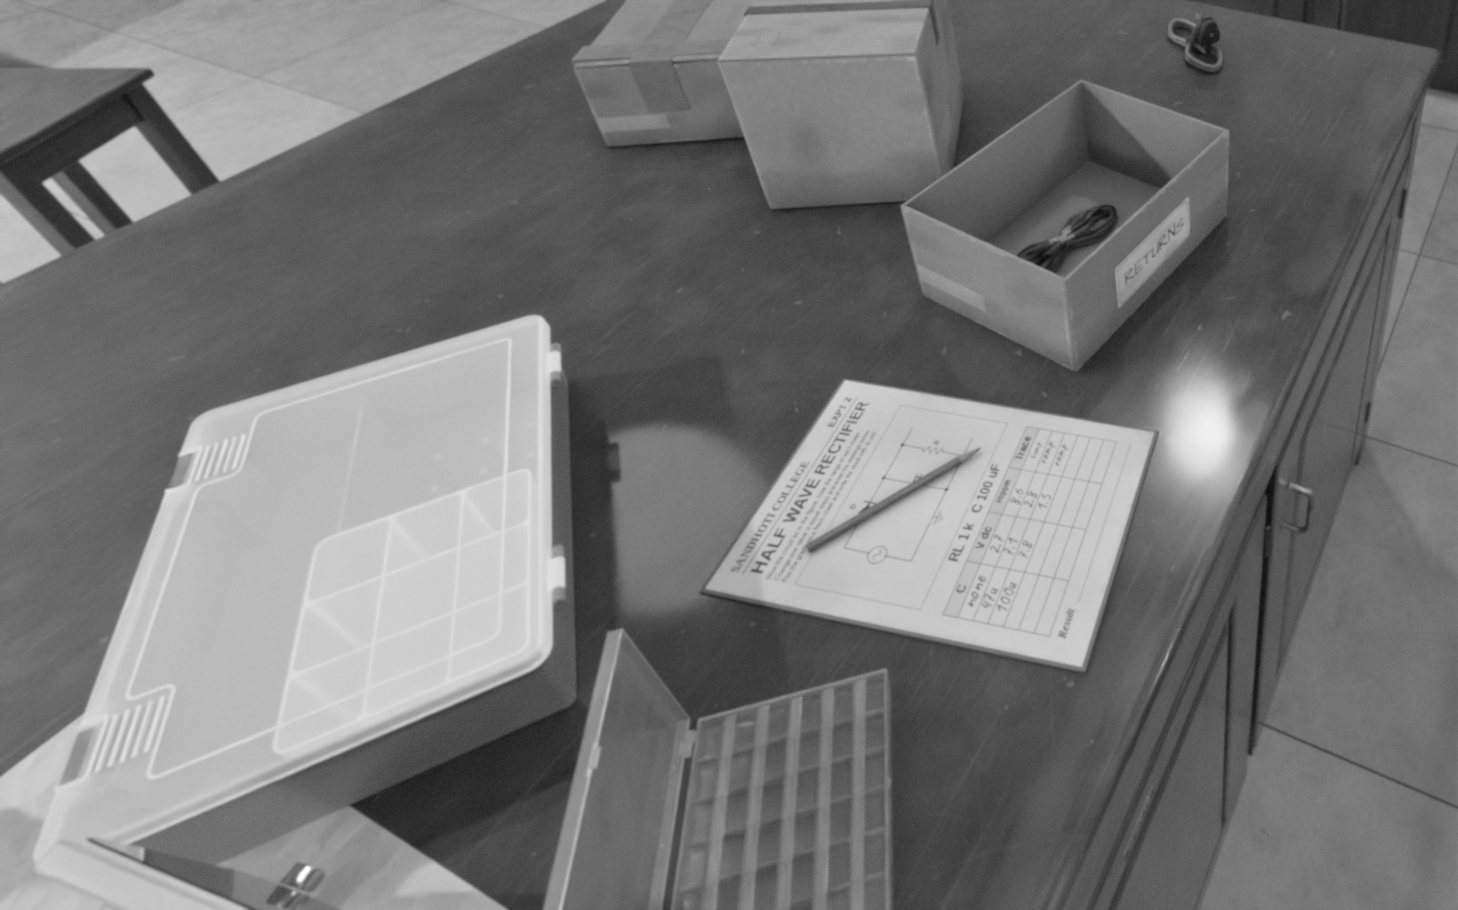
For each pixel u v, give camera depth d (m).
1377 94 1.294
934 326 0.927
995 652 0.668
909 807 0.591
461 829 0.578
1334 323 1.091
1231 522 0.764
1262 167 1.152
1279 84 1.311
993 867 0.566
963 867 0.566
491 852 0.568
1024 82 1.305
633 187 1.100
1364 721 1.468
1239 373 0.884
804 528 0.744
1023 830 0.582
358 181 1.101
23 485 0.767
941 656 0.667
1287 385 0.876
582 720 0.629
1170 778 0.795
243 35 3.177
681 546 0.733
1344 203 1.096
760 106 0.988
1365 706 1.486
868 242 1.028
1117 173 1.129
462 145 1.163
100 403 0.835
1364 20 2.890
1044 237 1.031
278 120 2.768
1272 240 1.041
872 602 0.696
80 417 0.822
